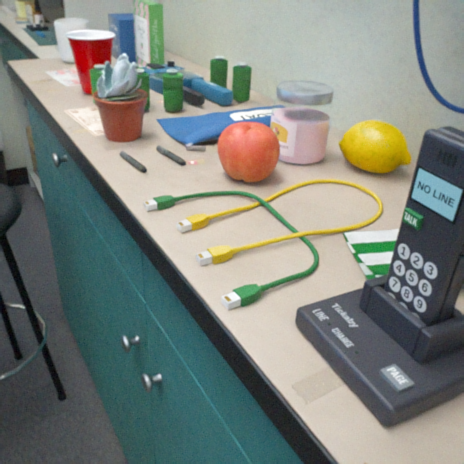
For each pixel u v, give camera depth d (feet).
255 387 1.248
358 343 1.209
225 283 1.519
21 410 4.650
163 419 2.569
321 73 2.879
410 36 2.293
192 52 4.233
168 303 2.036
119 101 2.400
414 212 1.111
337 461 1.013
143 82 2.859
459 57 2.104
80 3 4.232
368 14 2.477
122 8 4.427
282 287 1.512
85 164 2.347
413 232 1.131
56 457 4.246
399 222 1.899
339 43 2.698
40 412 4.638
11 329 4.929
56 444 4.354
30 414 4.615
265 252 1.680
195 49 4.173
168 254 1.647
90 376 5.040
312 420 1.093
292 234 1.726
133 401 3.152
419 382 1.107
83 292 3.892
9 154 8.461
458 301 1.485
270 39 3.231
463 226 1.013
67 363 5.181
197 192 2.059
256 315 1.394
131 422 3.382
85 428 4.506
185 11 4.172
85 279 3.670
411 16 2.263
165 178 2.167
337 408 1.124
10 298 6.064
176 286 1.601
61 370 5.094
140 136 2.589
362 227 1.855
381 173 2.305
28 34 5.418
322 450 1.033
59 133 2.734
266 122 2.640
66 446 4.341
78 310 4.366
